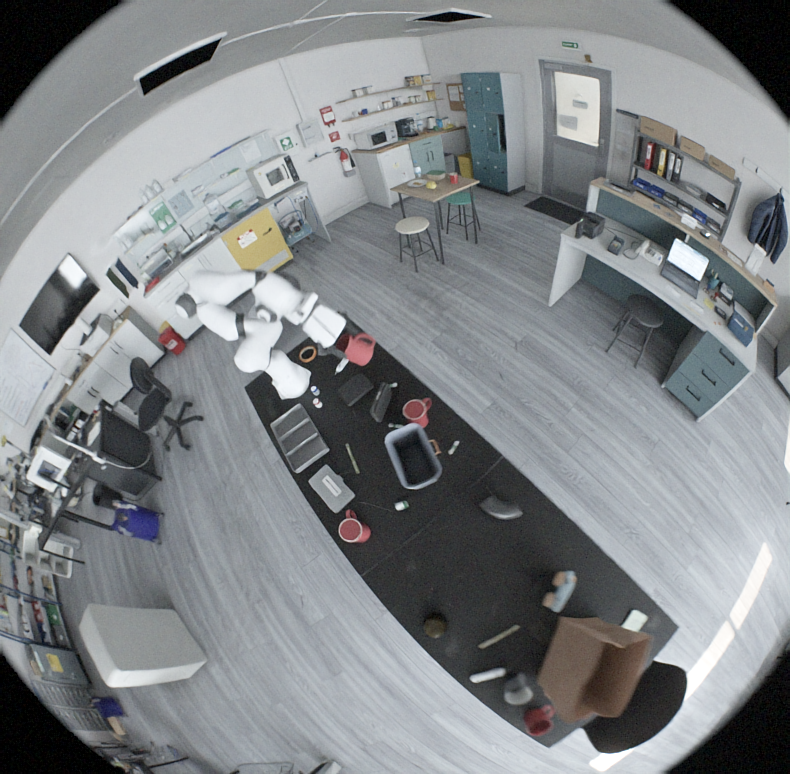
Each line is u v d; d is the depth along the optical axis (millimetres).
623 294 2031
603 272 2078
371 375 1321
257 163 2657
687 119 886
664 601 935
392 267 2901
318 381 1367
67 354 2225
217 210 2535
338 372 1369
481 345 2181
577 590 703
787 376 997
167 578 1627
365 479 1081
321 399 1311
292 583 1542
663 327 1827
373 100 2787
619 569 691
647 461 1445
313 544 1665
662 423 1529
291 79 2011
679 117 951
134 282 2398
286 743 811
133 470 1925
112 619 833
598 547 759
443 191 2201
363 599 1435
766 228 795
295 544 1682
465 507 954
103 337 2298
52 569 1384
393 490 1038
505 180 3158
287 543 1693
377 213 3677
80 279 1909
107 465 1690
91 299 2152
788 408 1015
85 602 1440
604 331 2011
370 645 1268
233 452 2141
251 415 2292
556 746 551
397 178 3391
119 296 2488
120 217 1948
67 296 1861
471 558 857
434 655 694
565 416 1757
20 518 1054
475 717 875
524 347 2094
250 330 1065
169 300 2546
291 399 1347
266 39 956
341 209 3800
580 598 684
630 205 1431
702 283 1186
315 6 611
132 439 2096
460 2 749
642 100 1151
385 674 1147
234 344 2830
